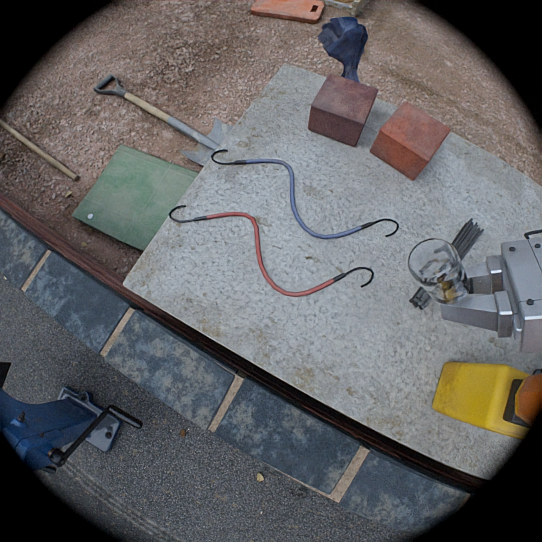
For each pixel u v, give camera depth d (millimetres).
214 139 1178
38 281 473
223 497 808
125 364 431
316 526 776
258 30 1408
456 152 504
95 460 837
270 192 481
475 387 303
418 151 427
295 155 502
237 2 1515
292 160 499
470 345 402
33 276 479
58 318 453
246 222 466
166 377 426
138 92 1287
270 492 812
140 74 1329
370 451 393
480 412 276
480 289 260
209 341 637
